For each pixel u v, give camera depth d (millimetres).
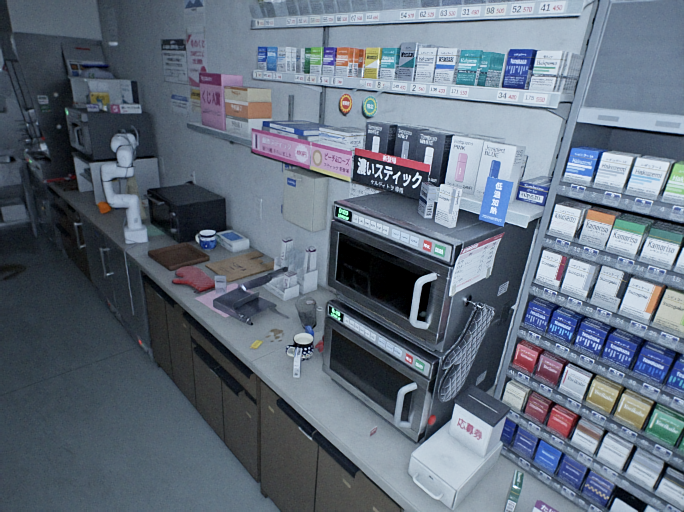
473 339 1156
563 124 1214
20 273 3789
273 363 1623
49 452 2106
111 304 3214
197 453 2156
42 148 3953
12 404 2377
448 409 1321
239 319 1878
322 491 1516
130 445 2174
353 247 1265
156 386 2581
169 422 2330
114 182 3253
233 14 2268
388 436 1329
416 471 1170
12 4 3292
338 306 1374
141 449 2156
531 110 1283
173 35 2799
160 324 2440
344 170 1460
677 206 840
